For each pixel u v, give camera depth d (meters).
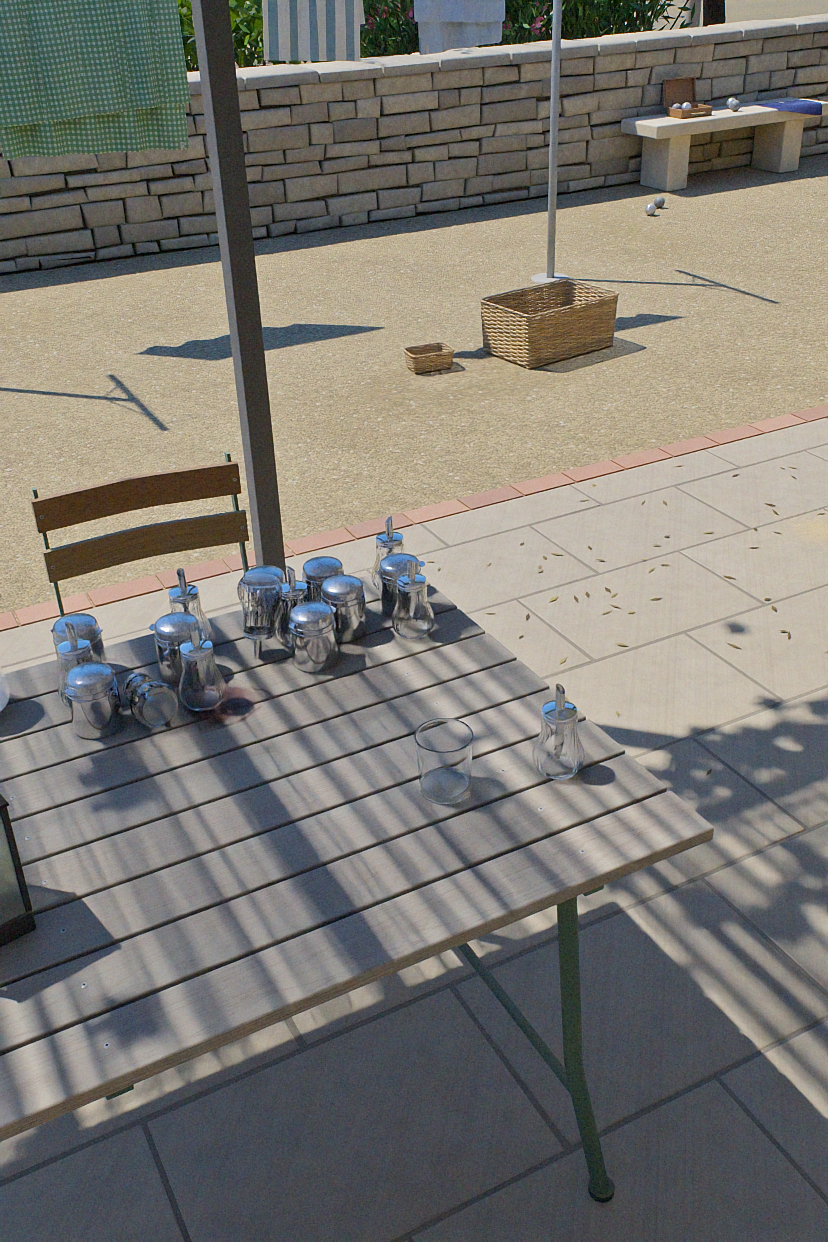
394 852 1.572
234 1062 2.207
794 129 8.986
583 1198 1.956
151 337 6.069
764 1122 2.067
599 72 8.481
